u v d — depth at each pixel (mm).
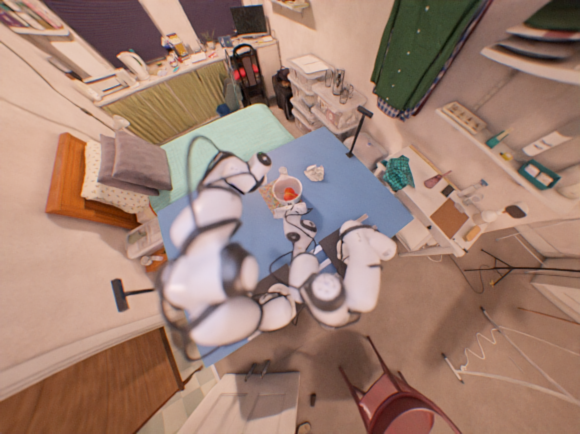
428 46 614
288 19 1518
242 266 249
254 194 1072
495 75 598
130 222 1162
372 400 826
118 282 534
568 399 783
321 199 1054
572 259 1375
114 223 1035
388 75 874
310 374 1210
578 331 1268
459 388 1120
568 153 545
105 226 997
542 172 597
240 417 787
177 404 1099
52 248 695
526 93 555
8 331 527
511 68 483
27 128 878
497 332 1271
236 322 275
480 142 678
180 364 1218
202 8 1591
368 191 1077
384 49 789
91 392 644
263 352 1277
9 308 546
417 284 1480
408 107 941
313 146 1239
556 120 532
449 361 1204
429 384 1144
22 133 847
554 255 1468
